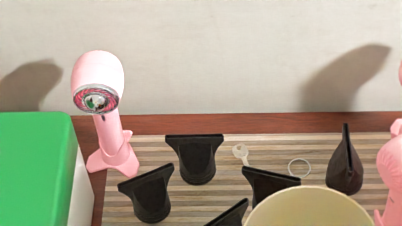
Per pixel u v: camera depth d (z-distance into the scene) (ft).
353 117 4.057
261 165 3.921
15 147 3.307
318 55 3.871
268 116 4.093
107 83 3.452
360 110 4.183
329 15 3.663
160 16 3.702
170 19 3.715
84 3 3.653
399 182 3.294
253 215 3.216
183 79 4.038
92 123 4.137
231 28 3.748
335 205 3.282
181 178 3.907
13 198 3.168
